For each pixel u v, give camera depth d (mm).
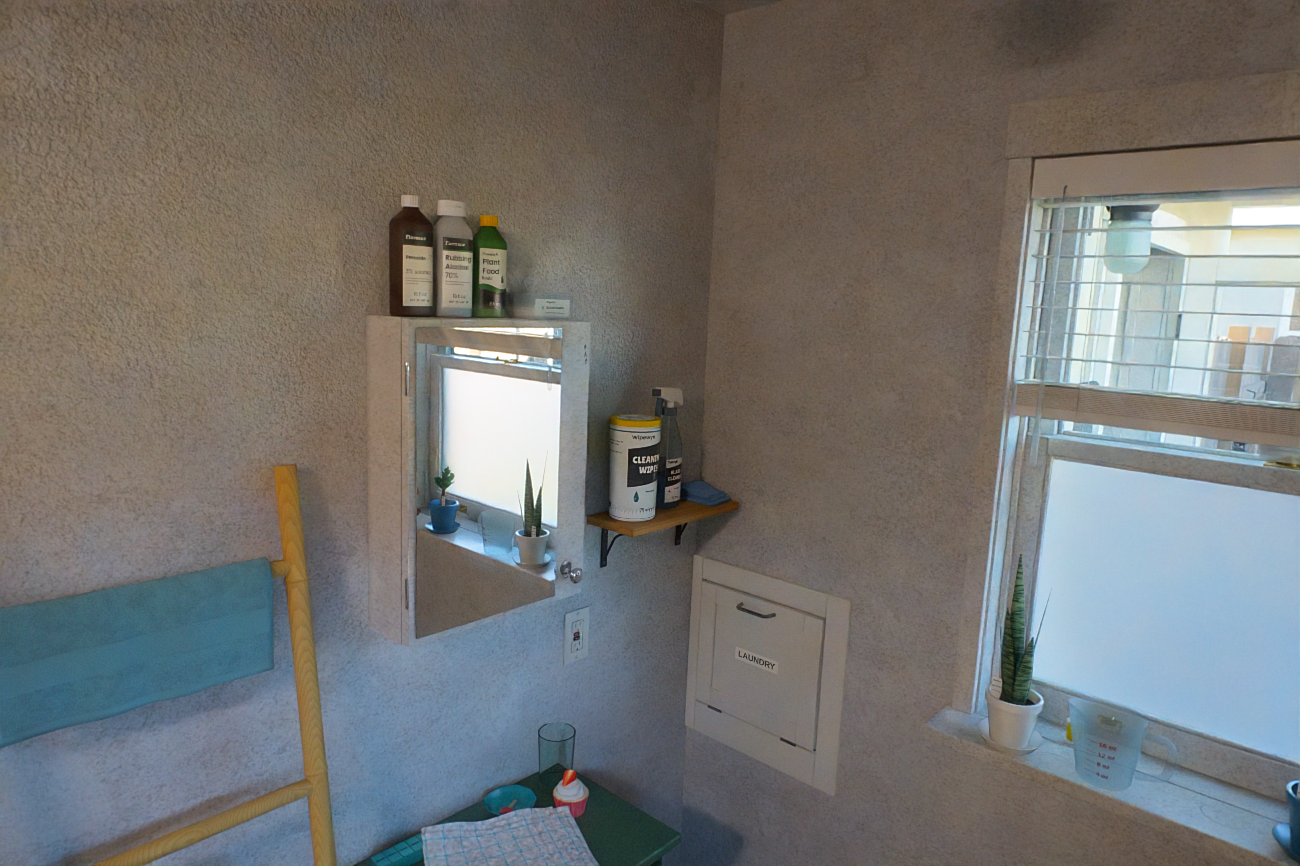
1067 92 1408
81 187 1013
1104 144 1360
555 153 1553
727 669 1995
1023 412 1487
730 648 1983
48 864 1084
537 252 1552
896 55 1602
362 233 1290
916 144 1590
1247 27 1239
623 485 1690
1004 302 1489
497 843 1474
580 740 1823
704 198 1892
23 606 986
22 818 1055
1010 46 1463
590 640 1804
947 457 1601
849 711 1792
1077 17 1389
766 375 1864
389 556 1323
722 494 1913
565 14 1527
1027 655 1436
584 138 1601
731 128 1872
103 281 1043
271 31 1152
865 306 1689
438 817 1556
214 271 1138
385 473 1310
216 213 1130
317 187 1228
